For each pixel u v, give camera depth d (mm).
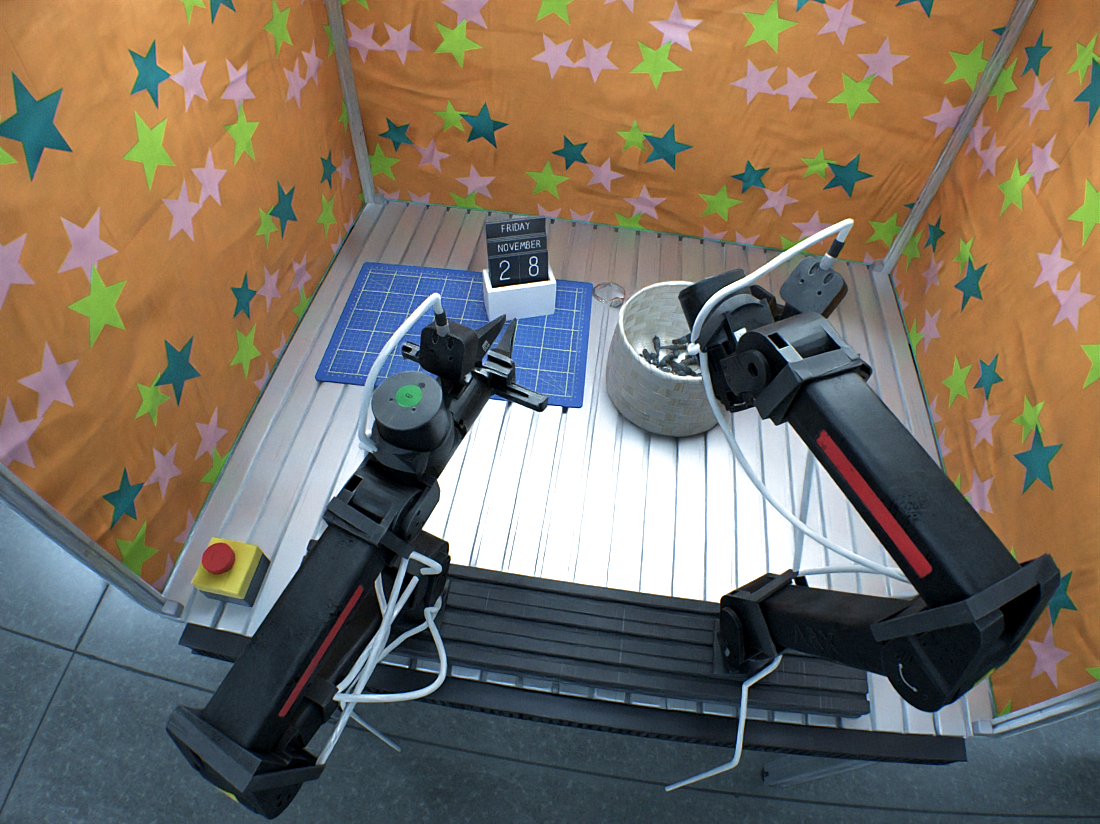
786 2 903
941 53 916
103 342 631
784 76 997
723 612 664
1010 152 870
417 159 1230
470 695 744
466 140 1183
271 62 860
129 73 595
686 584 841
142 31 598
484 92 1099
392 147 1215
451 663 753
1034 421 766
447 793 1346
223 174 800
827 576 865
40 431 558
